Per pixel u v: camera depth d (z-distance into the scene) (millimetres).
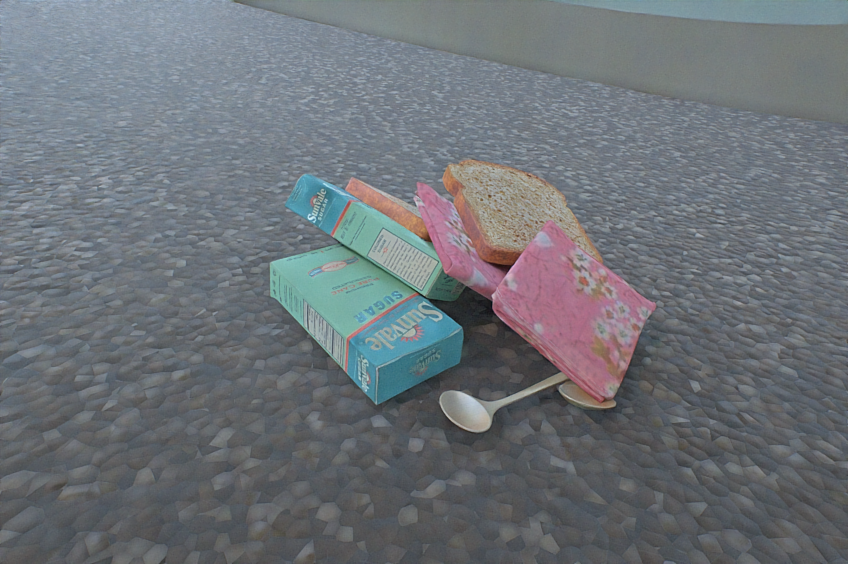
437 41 1772
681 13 1366
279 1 2103
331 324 461
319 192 536
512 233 523
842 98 1265
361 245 514
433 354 455
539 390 456
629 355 475
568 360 447
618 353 471
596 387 445
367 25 1908
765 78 1319
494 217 533
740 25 1311
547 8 1538
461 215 538
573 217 591
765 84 1323
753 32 1303
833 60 1252
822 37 1249
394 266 499
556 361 451
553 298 472
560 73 1580
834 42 1243
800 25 1260
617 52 1475
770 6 1276
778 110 1327
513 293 457
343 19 1959
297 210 543
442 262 463
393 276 527
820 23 1245
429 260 487
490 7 1630
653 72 1443
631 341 484
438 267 484
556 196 616
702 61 1374
